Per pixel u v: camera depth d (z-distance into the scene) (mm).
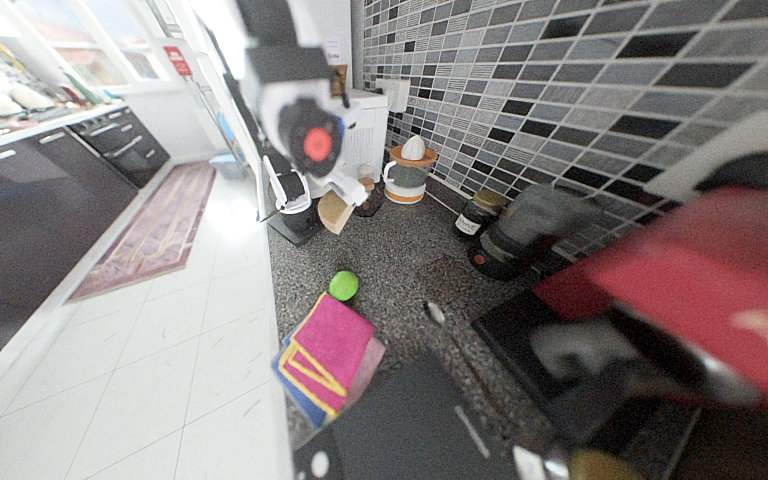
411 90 538
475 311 307
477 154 419
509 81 324
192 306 1197
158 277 1366
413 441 187
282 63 127
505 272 321
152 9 485
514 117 334
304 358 245
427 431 192
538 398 210
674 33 189
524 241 272
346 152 491
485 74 354
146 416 821
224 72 264
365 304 319
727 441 196
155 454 740
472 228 397
